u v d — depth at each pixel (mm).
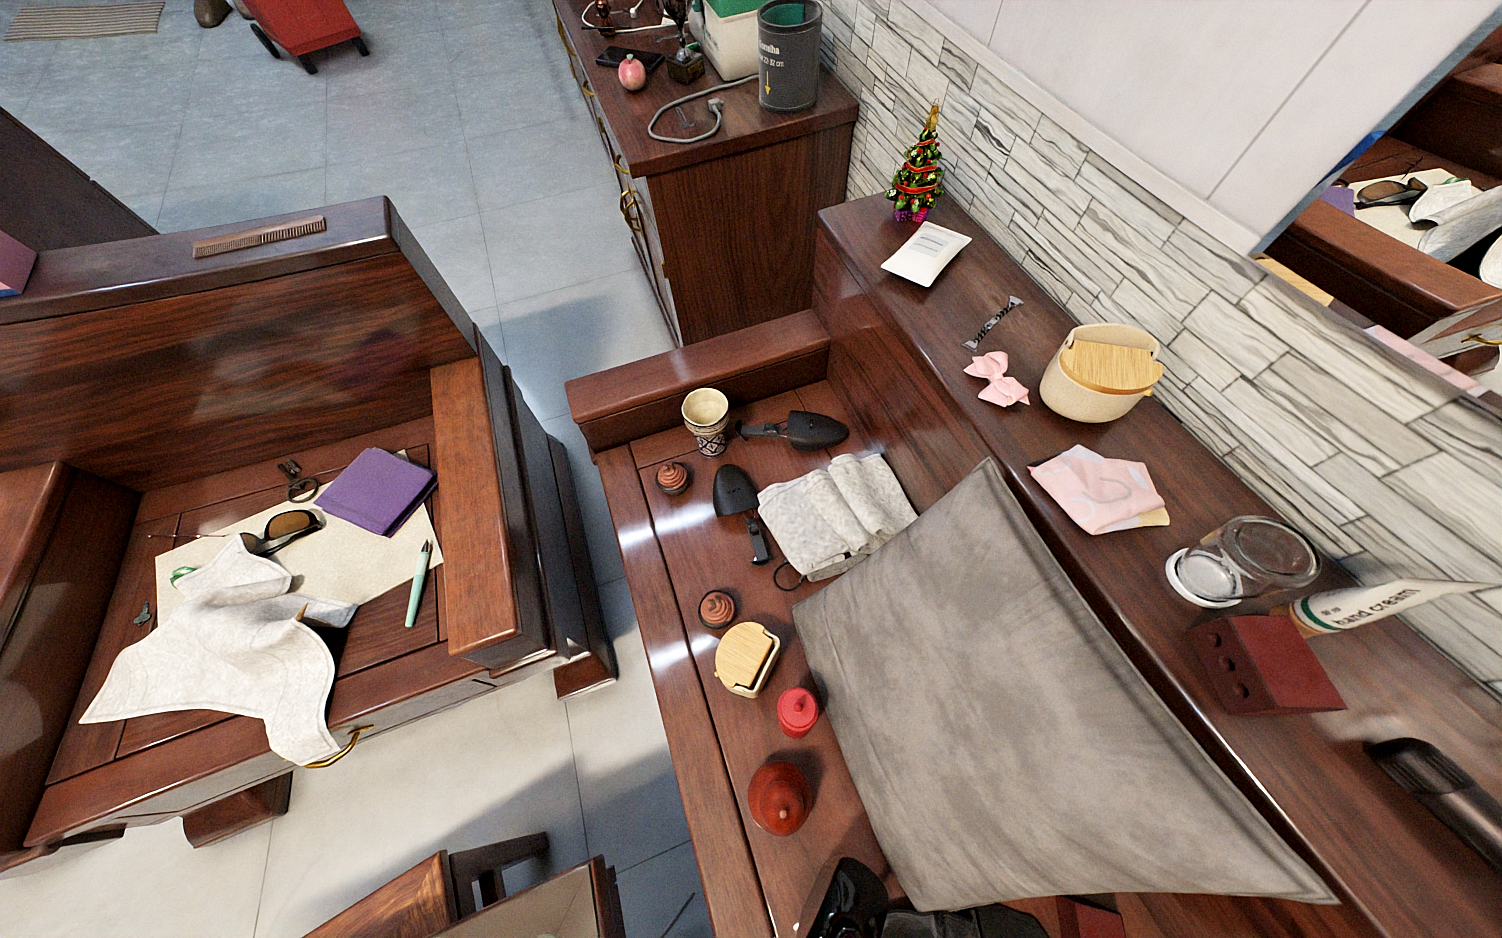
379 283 892
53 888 1110
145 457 1024
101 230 1351
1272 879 430
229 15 3182
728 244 1248
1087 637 520
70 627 918
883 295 789
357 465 1054
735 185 1136
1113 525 573
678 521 989
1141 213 617
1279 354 539
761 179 1145
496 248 2073
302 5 2688
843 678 688
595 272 1972
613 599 1323
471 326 1102
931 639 588
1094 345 615
